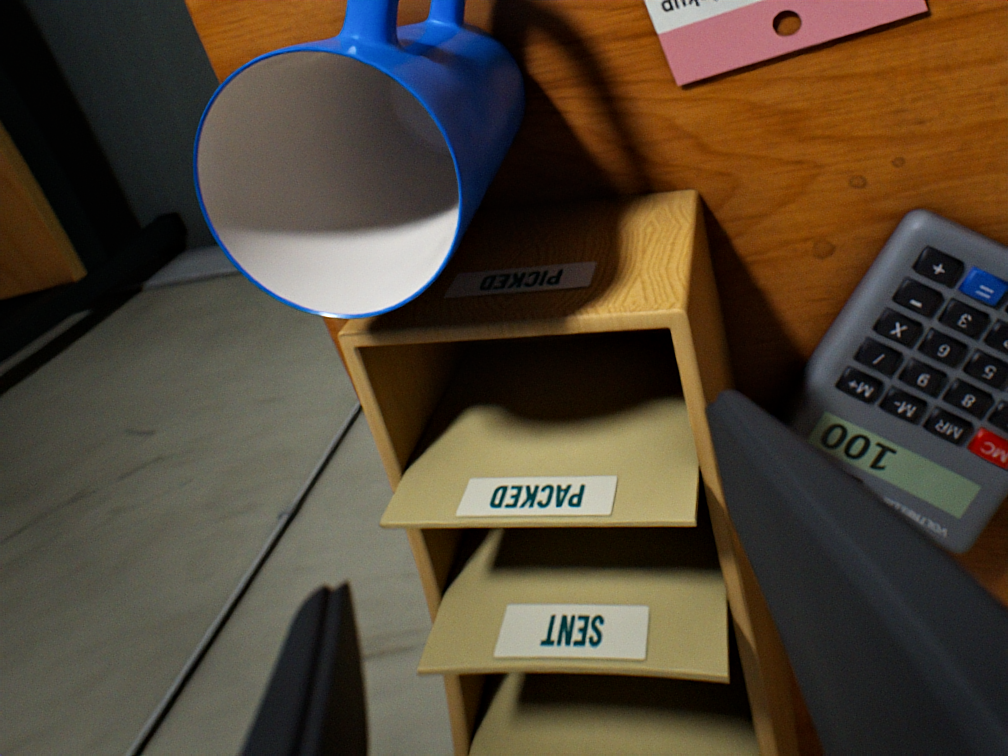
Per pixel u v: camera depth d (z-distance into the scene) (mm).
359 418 789
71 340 1168
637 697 324
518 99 302
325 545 645
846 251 326
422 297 288
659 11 304
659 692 323
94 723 608
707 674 267
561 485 273
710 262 329
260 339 1003
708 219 332
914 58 296
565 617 291
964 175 307
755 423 55
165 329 1108
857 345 321
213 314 1111
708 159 324
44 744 616
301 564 636
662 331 345
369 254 262
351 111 304
